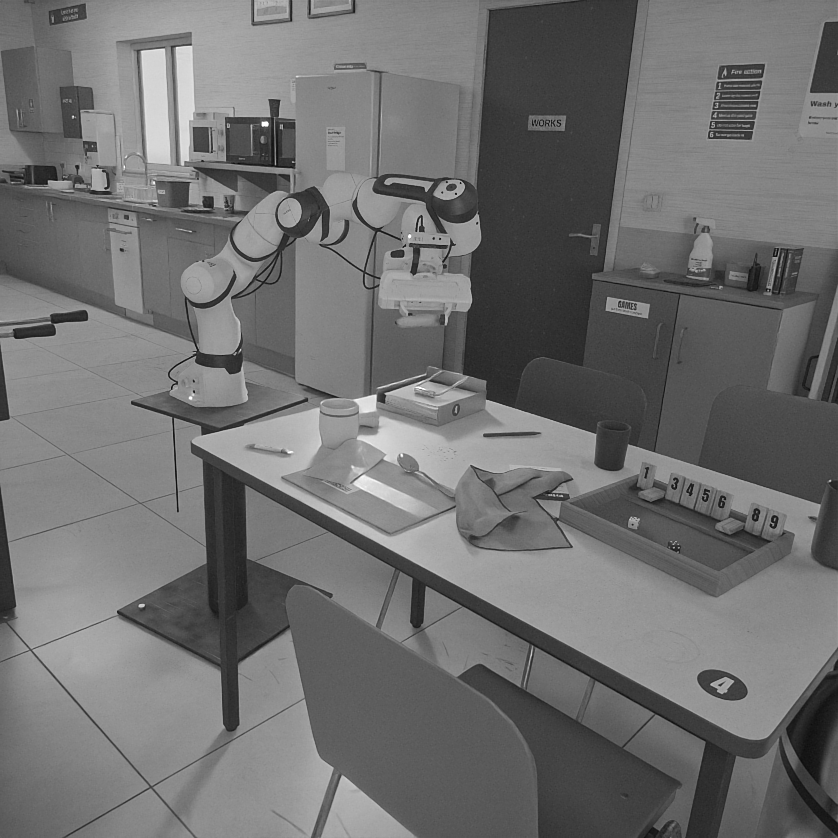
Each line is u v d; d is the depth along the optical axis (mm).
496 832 835
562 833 1052
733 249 3250
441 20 4061
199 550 2625
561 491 1419
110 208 5787
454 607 2372
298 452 1552
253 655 2092
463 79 4038
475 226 1652
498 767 781
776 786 1015
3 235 7459
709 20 3135
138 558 2553
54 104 6978
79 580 2405
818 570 1194
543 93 3730
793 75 2963
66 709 1855
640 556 1190
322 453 1554
